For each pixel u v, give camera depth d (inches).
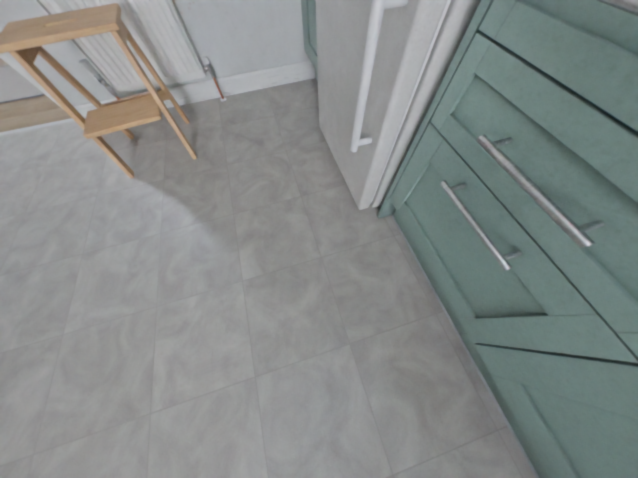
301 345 24.86
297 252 30.38
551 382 13.05
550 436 14.20
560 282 11.05
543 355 13.06
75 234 33.05
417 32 12.22
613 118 7.99
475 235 15.84
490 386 21.84
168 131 44.02
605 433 11.24
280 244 31.06
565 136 9.27
